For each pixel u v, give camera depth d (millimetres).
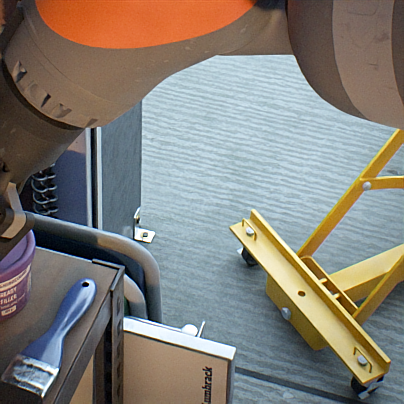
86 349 1192
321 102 3037
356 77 523
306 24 533
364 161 2833
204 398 1368
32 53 684
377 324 2385
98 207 1925
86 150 1792
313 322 2252
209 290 2452
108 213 2320
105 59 665
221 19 649
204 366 1326
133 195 2498
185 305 2414
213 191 2723
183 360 1332
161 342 1322
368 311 2282
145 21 641
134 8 636
